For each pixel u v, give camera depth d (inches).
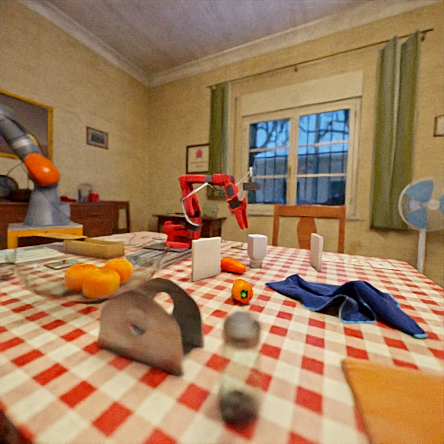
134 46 104.18
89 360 9.77
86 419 7.13
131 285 18.65
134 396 8.02
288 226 97.65
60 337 11.34
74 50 94.46
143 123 130.69
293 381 8.91
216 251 21.63
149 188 135.54
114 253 27.24
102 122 107.37
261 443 6.56
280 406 7.78
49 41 86.09
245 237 107.18
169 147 127.54
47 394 8.01
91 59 101.21
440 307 16.06
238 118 107.36
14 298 15.62
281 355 10.44
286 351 10.73
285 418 7.35
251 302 16.03
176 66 118.56
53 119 88.47
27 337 11.27
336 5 80.15
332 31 87.46
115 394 8.08
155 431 6.82
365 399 7.85
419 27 75.78
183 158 123.13
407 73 74.10
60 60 89.82
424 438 6.54
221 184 26.21
